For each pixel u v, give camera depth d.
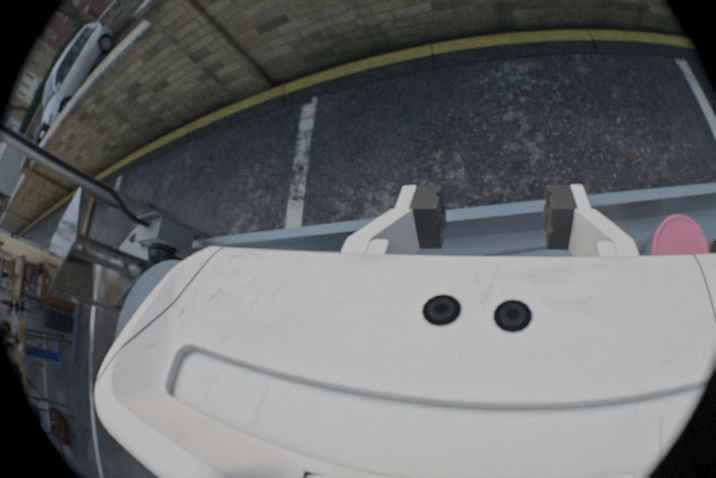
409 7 1.615
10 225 6.041
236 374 0.070
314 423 0.058
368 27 1.779
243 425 0.059
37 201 4.272
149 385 0.065
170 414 0.056
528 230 0.517
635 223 0.437
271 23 1.729
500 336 0.061
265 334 0.075
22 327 1.989
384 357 0.064
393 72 1.862
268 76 2.184
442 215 0.127
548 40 1.501
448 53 1.732
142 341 0.075
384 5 1.613
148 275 0.378
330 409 0.060
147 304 0.086
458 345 0.062
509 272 0.072
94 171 3.372
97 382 0.061
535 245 0.505
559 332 0.057
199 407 0.064
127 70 1.910
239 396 0.065
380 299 0.076
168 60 1.909
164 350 0.075
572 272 0.066
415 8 1.618
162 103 2.354
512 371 0.054
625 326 0.051
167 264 0.369
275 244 0.637
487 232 0.533
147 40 1.684
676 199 0.356
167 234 0.571
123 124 2.549
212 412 0.062
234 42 1.840
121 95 2.164
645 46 1.243
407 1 1.574
